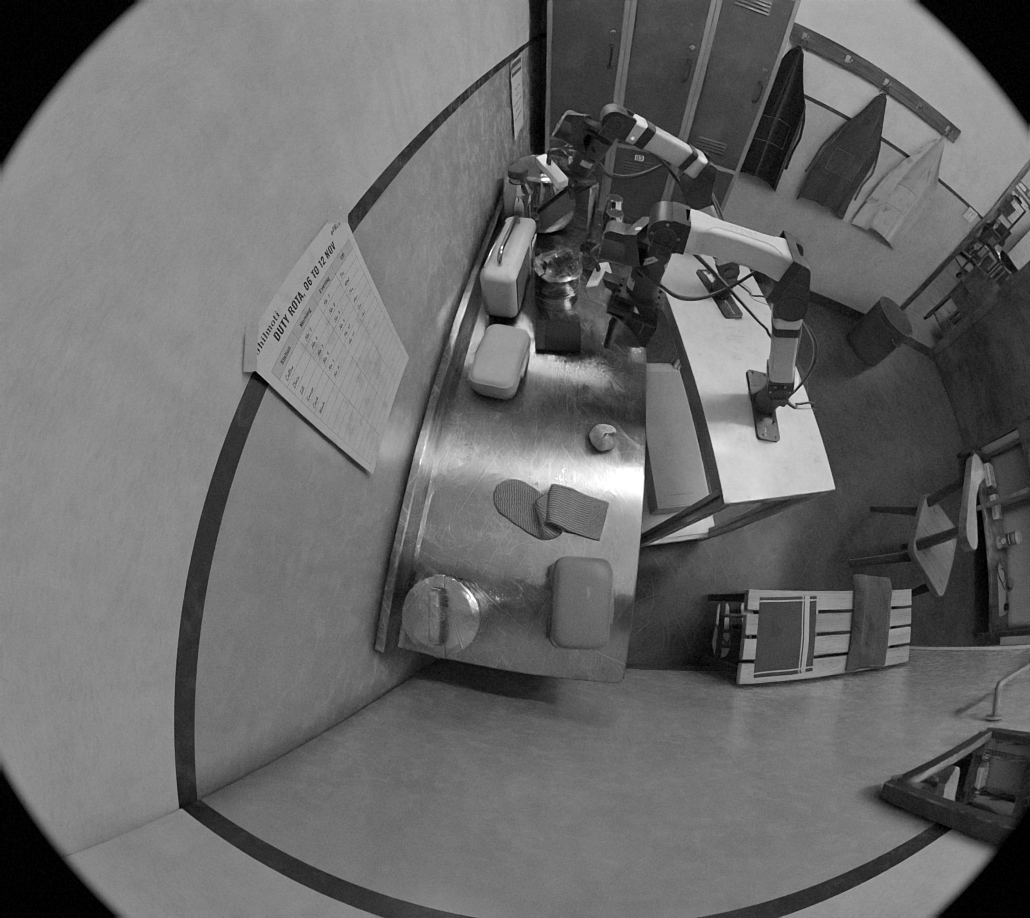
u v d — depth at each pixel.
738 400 0.811
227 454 0.242
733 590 1.469
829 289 1.909
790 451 0.765
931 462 1.644
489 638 0.640
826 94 0.773
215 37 0.074
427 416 0.701
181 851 0.089
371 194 0.359
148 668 0.148
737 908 0.124
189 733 0.171
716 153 1.083
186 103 0.093
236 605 0.256
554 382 0.813
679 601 1.466
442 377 0.730
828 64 0.625
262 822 0.169
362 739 0.407
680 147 0.533
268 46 0.118
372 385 0.478
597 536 0.695
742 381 0.829
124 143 0.070
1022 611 0.904
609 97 0.967
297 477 0.348
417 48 0.298
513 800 0.330
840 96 0.742
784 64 0.729
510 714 0.657
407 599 0.512
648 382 1.534
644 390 0.805
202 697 0.197
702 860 0.201
